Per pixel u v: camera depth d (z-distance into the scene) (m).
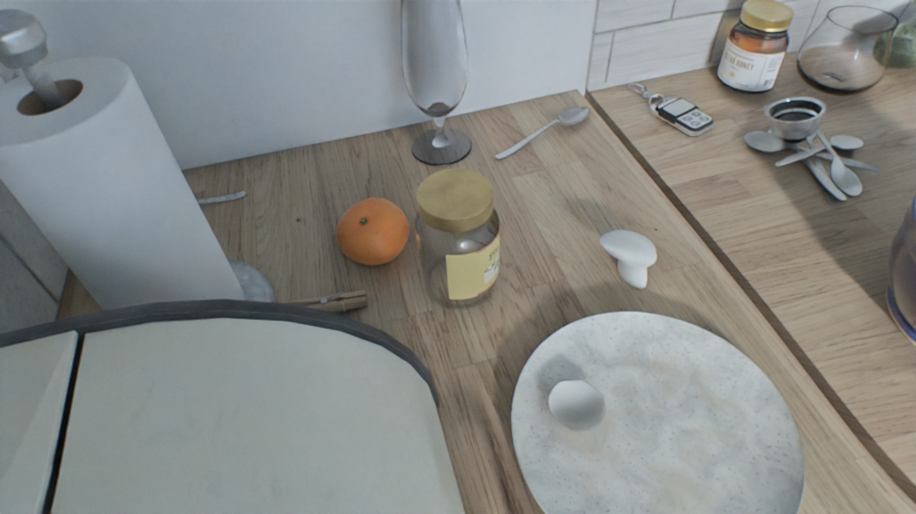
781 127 0.589
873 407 0.410
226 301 0.301
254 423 0.263
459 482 0.396
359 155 0.664
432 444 0.344
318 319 0.323
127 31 0.544
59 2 0.509
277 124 0.657
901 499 0.367
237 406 0.266
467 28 0.633
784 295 0.486
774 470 0.372
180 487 0.232
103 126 0.322
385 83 0.655
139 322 0.287
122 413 0.251
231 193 0.631
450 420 0.428
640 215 0.564
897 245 0.436
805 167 0.597
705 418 0.406
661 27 0.688
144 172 0.358
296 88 0.632
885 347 0.443
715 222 0.550
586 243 0.543
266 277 0.541
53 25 0.521
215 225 0.596
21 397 0.253
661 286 0.501
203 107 0.620
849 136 0.621
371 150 0.670
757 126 0.650
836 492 0.371
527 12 0.638
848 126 0.641
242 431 0.258
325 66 0.622
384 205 0.527
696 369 0.432
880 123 0.641
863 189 0.568
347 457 0.275
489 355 0.464
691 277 0.506
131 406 0.254
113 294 0.397
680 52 0.721
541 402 0.419
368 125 0.688
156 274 0.396
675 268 0.514
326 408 0.288
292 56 0.605
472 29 0.636
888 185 0.570
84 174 0.327
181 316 0.292
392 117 0.689
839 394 0.419
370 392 0.317
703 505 0.365
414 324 0.491
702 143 0.635
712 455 0.387
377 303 0.509
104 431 0.245
